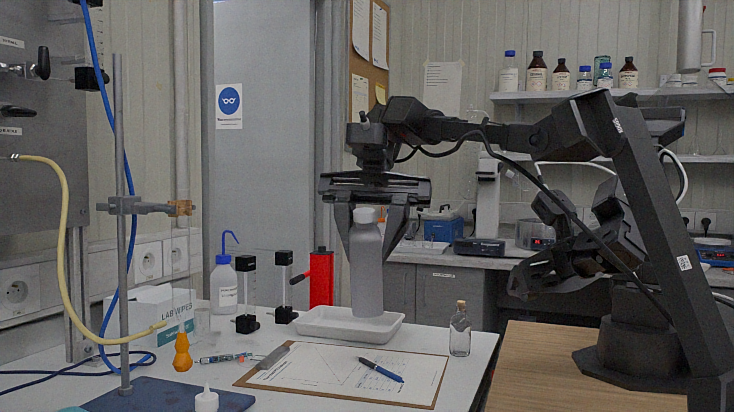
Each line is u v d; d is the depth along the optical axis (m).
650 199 0.469
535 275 0.775
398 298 2.484
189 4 1.394
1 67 0.759
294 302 2.406
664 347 0.892
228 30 2.455
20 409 0.781
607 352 0.937
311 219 2.361
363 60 2.539
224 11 2.457
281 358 0.986
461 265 2.343
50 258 0.989
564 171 2.877
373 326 1.193
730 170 2.623
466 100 3.021
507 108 2.951
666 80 2.674
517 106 2.846
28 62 0.786
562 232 0.768
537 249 2.345
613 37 2.750
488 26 2.951
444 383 0.894
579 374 0.932
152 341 1.048
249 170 2.460
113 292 1.131
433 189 3.123
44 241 1.035
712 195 2.657
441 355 1.016
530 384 0.887
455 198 3.084
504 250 2.375
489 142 0.611
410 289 2.461
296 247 2.380
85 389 0.852
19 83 0.826
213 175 1.519
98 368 0.938
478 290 2.357
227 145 2.504
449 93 3.049
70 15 0.848
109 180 1.175
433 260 2.384
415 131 0.705
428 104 3.094
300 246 2.371
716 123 2.628
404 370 0.937
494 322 2.780
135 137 1.240
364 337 1.081
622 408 0.803
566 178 2.877
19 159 0.745
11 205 0.822
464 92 3.022
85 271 0.960
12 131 0.818
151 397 0.792
